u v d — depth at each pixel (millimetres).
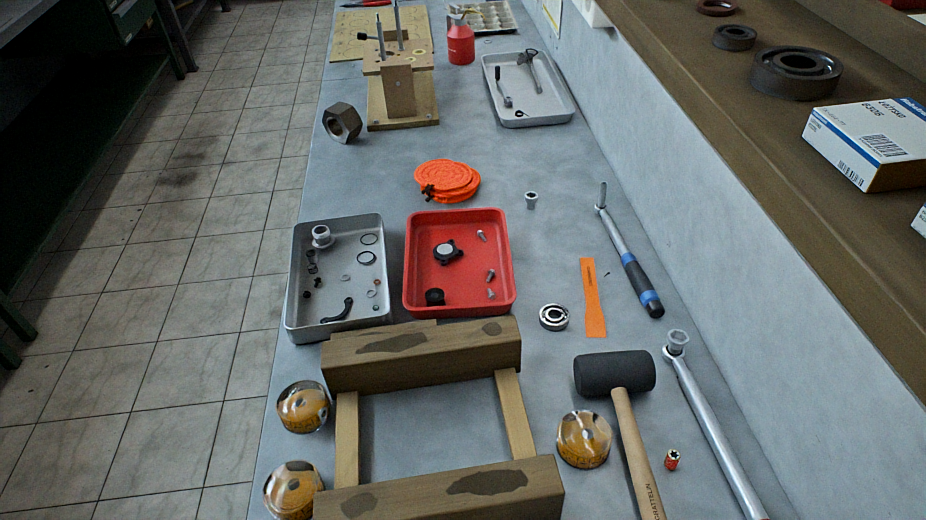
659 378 797
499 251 1000
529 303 912
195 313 2176
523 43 1668
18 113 3134
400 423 763
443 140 1289
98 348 2071
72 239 2542
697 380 792
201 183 2825
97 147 2769
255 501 693
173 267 2375
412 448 736
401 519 595
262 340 2063
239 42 4147
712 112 431
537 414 764
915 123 351
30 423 1849
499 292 927
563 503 675
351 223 1046
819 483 604
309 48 4009
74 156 2717
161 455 1744
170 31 3702
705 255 805
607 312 891
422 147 1271
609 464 708
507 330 775
